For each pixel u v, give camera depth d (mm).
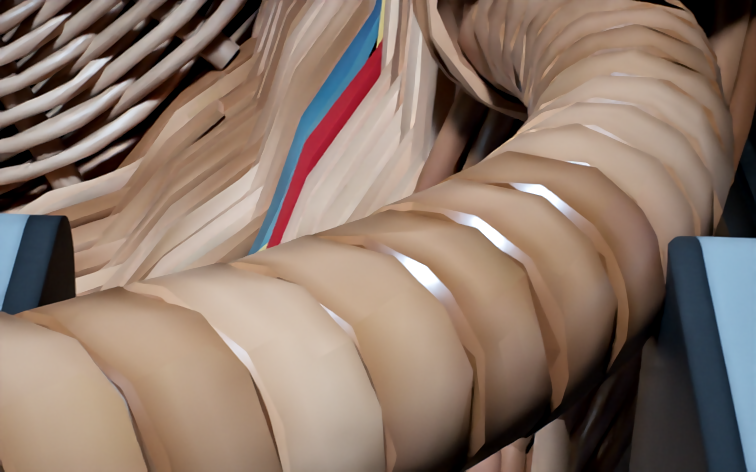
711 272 106
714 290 105
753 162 1129
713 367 99
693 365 100
